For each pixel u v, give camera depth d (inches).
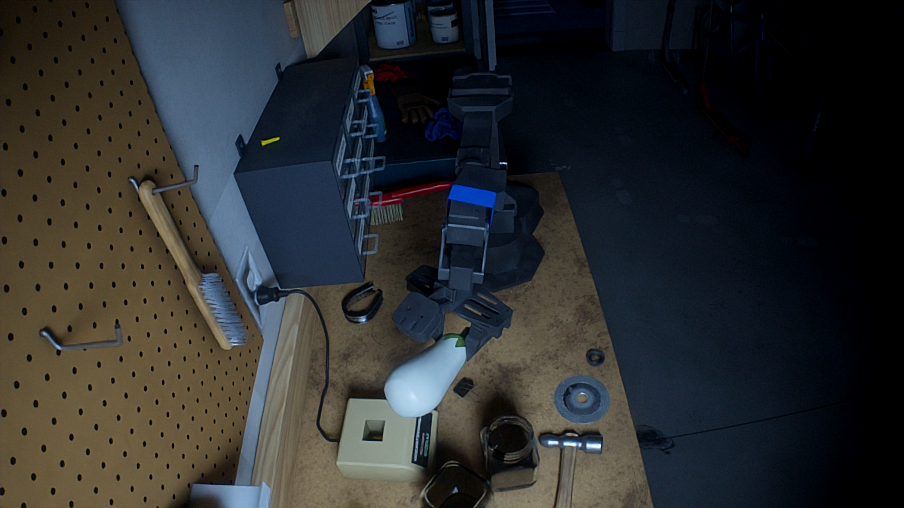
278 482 30.70
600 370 37.43
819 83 138.83
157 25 23.36
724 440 66.83
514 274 44.61
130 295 19.28
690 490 62.60
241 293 32.66
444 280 26.92
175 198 23.54
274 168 32.38
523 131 127.78
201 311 24.43
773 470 62.17
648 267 91.99
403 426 33.04
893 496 54.87
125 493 16.86
